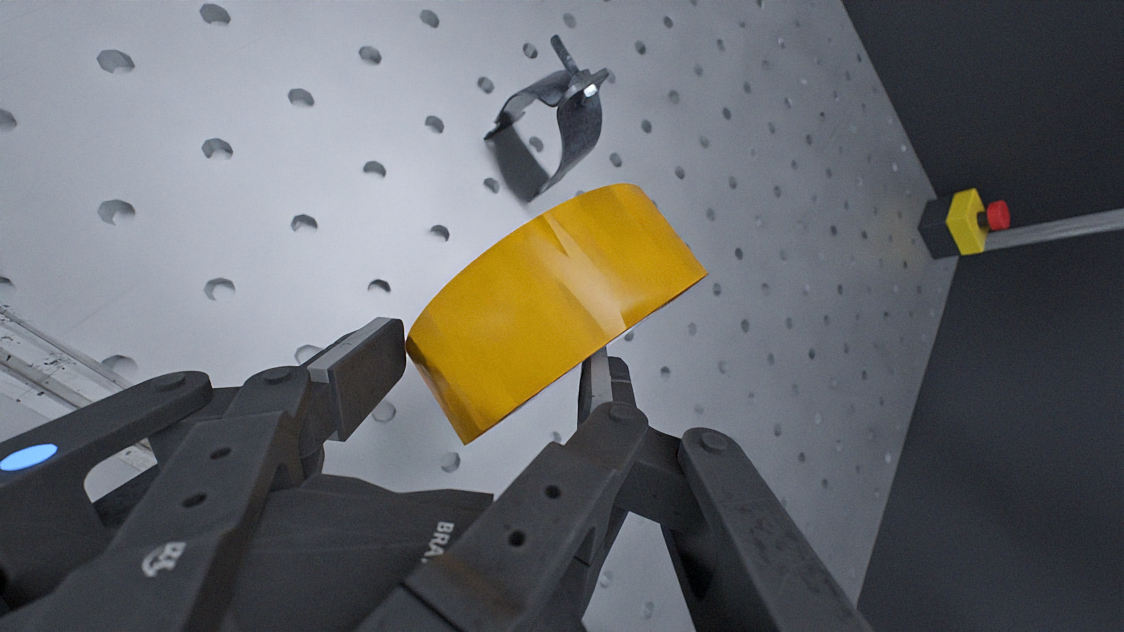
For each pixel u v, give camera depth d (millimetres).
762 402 379
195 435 59
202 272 188
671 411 323
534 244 99
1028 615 344
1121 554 333
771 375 389
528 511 52
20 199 162
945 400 508
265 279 200
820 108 471
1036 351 477
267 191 203
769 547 56
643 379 311
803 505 397
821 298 441
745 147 396
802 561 54
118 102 179
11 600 57
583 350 94
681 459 76
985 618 359
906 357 529
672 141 347
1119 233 504
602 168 308
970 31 469
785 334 405
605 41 319
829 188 467
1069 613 330
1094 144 478
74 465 61
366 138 228
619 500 82
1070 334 465
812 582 51
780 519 61
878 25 512
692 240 350
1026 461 414
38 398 148
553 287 97
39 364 148
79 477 62
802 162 444
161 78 186
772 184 413
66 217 168
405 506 58
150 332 178
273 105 207
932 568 407
